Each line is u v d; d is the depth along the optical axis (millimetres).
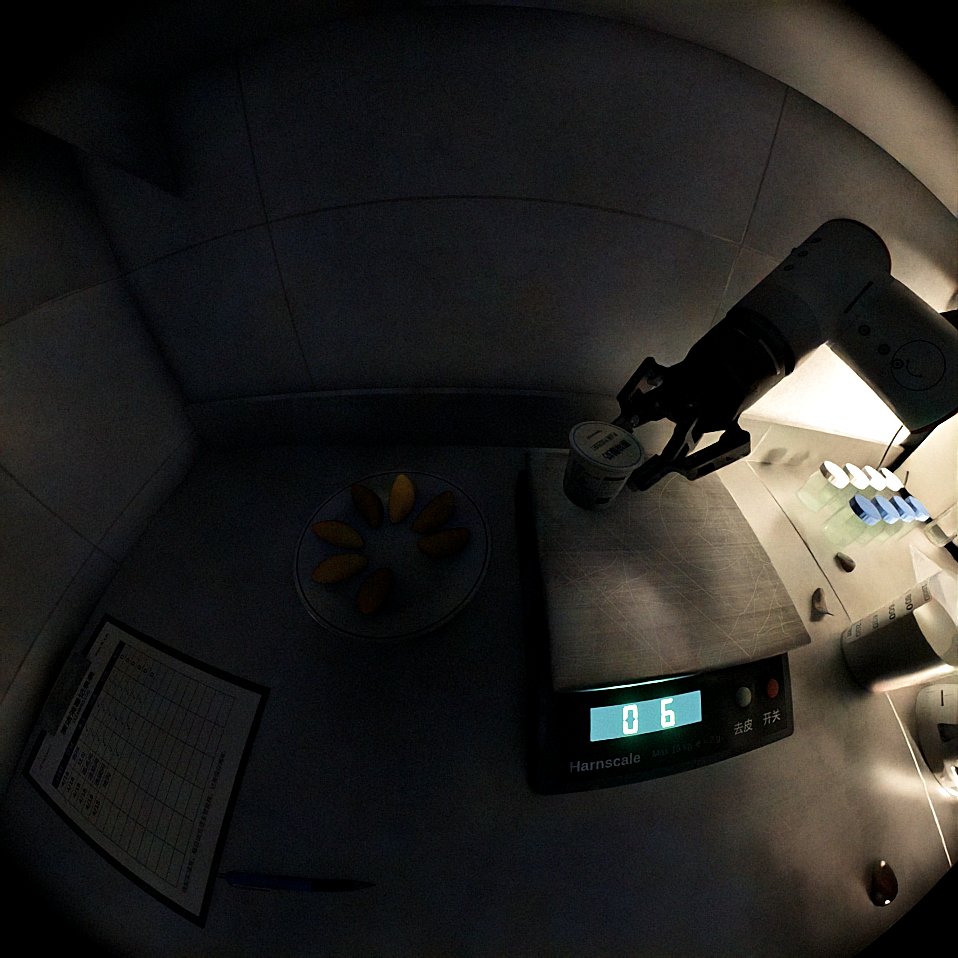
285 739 199
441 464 456
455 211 258
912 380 101
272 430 462
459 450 480
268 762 182
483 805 176
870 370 130
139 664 212
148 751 157
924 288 189
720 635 181
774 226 217
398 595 301
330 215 252
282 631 271
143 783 136
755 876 103
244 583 305
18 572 154
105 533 278
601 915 108
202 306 309
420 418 448
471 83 160
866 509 284
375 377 416
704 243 254
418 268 306
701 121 158
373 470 445
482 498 410
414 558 333
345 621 266
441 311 347
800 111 116
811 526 369
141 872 84
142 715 178
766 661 187
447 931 105
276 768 180
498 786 186
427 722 223
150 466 359
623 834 152
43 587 181
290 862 128
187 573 304
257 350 371
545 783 161
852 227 106
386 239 279
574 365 397
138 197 183
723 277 279
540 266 302
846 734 162
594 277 306
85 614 232
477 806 175
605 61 134
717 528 252
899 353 104
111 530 288
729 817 144
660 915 101
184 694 204
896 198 131
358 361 396
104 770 130
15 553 152
